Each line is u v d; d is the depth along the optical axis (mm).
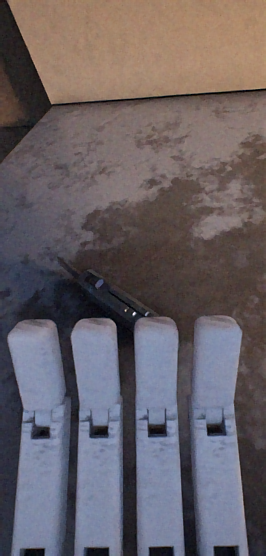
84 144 359
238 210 237
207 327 81
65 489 92
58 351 89
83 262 240
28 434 89
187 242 229
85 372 83
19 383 85
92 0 321
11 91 479
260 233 219
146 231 246
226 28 304
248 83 340
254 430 146
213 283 202
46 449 88
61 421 91
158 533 82
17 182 339
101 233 256
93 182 306
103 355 81
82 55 374
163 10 308
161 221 249
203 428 89
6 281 246
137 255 232
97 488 85
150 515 83
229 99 348
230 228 228
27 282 240
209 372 83
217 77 345
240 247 215
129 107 393
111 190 291
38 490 85
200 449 88
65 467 92
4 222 297
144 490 85
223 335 79
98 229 260
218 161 281
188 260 218
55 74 407
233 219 233
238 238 220
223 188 257
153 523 83
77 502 85
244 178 259
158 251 230
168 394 87
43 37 370
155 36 330
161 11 309
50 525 83
